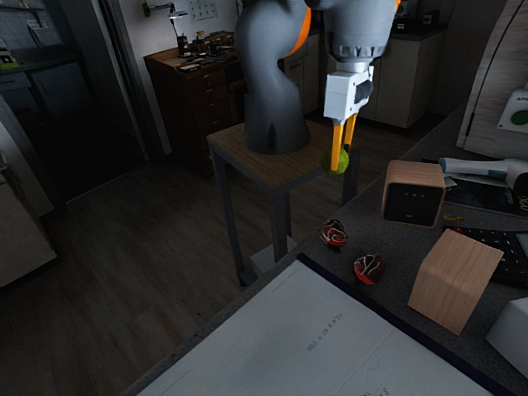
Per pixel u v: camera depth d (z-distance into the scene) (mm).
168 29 2573
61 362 1499
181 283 1826
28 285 1933
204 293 1752
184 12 2187
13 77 3405
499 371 394
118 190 2733
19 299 1850
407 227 613
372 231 615
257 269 1570
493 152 734
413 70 2577
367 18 438
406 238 590
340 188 2403
